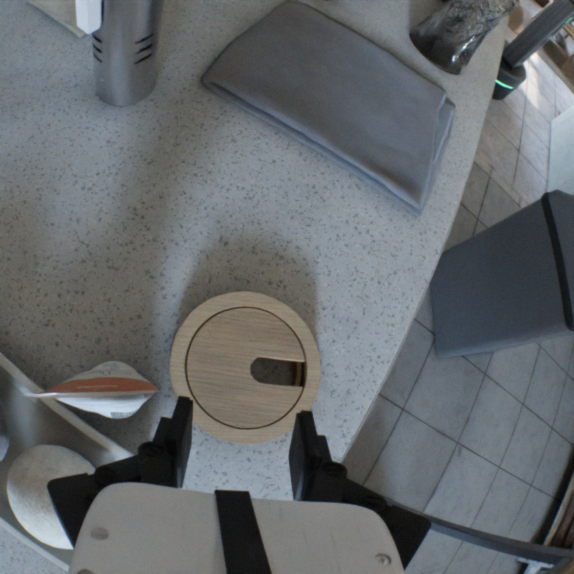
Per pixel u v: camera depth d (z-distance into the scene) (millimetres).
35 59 282
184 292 273
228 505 110
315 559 90
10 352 222
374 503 134
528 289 961
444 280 1339
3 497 183
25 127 264
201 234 288
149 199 283
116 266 263
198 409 237
